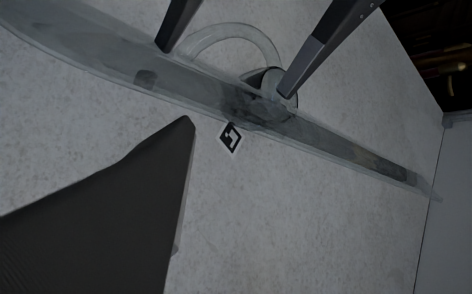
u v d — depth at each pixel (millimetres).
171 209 57
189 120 94
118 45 599
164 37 249
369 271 861
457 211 1022
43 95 520
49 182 505
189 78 668
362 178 917
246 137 722
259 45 793
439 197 1072
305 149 816
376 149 977
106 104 569
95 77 567
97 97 563
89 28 576
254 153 726
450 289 910
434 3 2206
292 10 884
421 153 1107
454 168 1111
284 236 731
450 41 1885
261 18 813
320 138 853
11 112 494
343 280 805
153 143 67
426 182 1089
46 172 505
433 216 1044
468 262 929
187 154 78
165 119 623
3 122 487
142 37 627
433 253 980
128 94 593
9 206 475
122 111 582
